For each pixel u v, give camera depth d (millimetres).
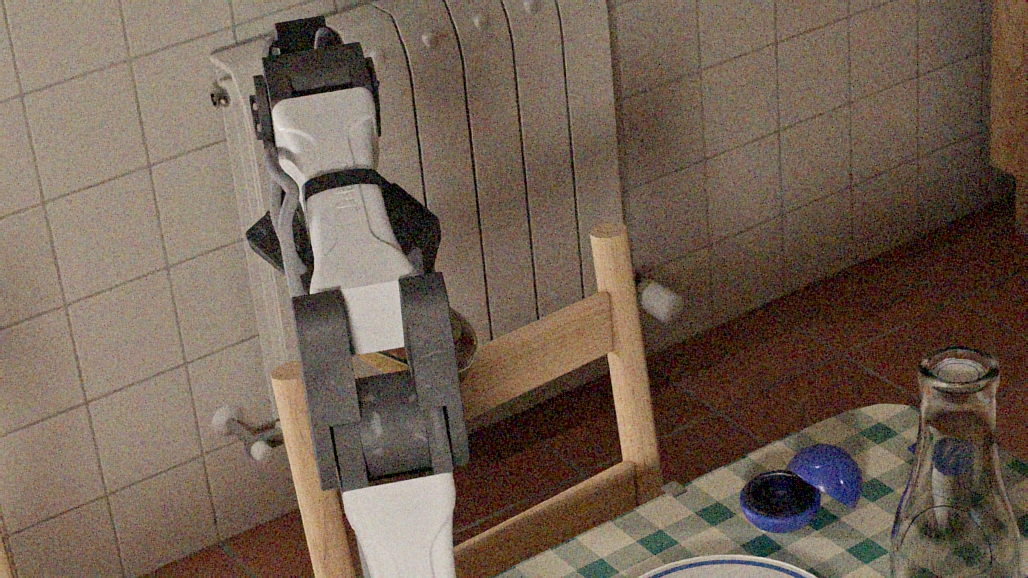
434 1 2849
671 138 3307
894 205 3648
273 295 2877
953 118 3653
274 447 2975
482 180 2960
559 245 3081
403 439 1277
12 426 2835
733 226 3450
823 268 3606
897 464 1820
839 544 1730
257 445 2944
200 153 2846
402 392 1283
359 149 1353
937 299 3525
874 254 3665
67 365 2849
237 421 3014
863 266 3641
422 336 1258
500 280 3043
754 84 3363
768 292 3552
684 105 3297
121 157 2781
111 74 2729
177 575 3041
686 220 3387
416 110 2856
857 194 3587
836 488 1730
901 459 1825
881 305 3524
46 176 2730
